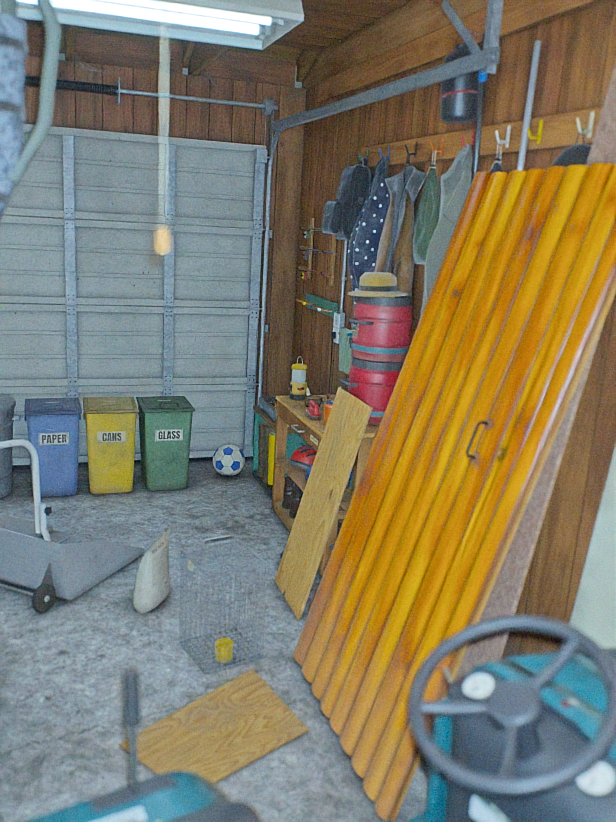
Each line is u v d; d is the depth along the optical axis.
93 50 4.653
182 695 2.790
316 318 4.963
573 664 1.544
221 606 3.166
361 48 4.157
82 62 4.586
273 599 3.528
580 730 1.316
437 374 2.636
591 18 2.399
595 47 2.384
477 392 2.420
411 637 2.359
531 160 2.715
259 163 5.011
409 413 2.746
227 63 4.913
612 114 2.198
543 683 1.293
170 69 4.817
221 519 4.410
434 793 1.585
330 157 4.644
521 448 2.150
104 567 3.600
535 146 2.659
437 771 1.570
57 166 4.666
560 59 2.549
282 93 4.997
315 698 2.820
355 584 2.757
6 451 4.490
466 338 2.529
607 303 2.020
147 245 4.953
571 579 2.561
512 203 2.520
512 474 2.131
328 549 3.752
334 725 2.626
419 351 2.811
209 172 4.950
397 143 3.706
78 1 2.927
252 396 5.415
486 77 2.747
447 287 2.767
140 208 4.880
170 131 4.842
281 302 5.362
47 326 4.888
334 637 2.791
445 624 2.237
